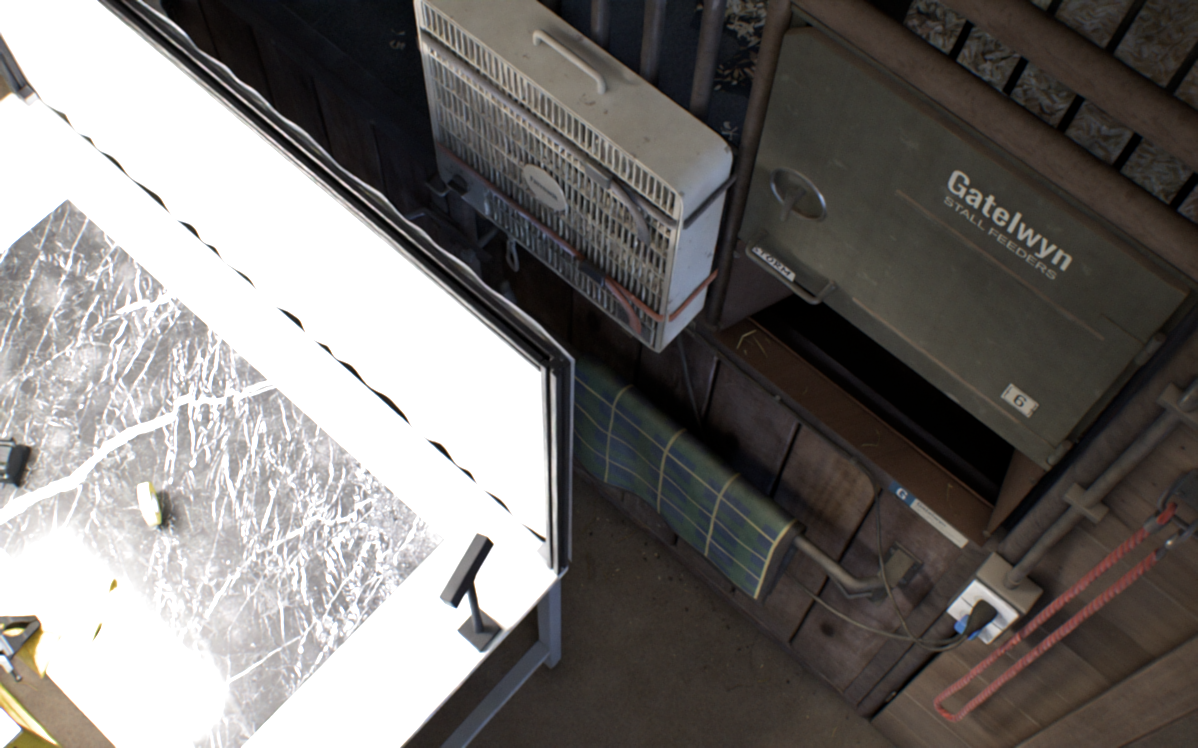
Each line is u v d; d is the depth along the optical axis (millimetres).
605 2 1956
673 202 2134
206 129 2386
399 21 4227
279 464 2802
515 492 2623
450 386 2449
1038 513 2085
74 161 3094
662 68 4167
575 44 2005
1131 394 2911
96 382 2871
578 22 4234
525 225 2382
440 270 1953
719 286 2309
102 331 2919
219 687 2618
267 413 2847
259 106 2054
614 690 3406
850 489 2509
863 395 2432
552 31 2014
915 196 1737
